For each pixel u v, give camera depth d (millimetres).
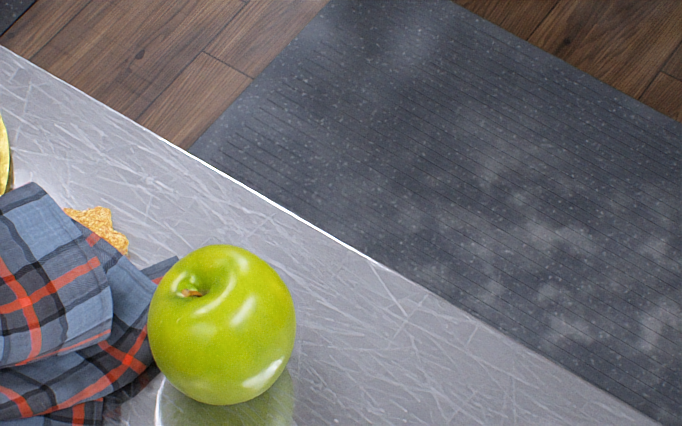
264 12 2530
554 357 2214
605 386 2193
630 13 2556
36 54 2468
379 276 1195
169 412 1129
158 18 2515
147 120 2409
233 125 2405
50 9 2516
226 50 2487
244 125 2406
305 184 2352
